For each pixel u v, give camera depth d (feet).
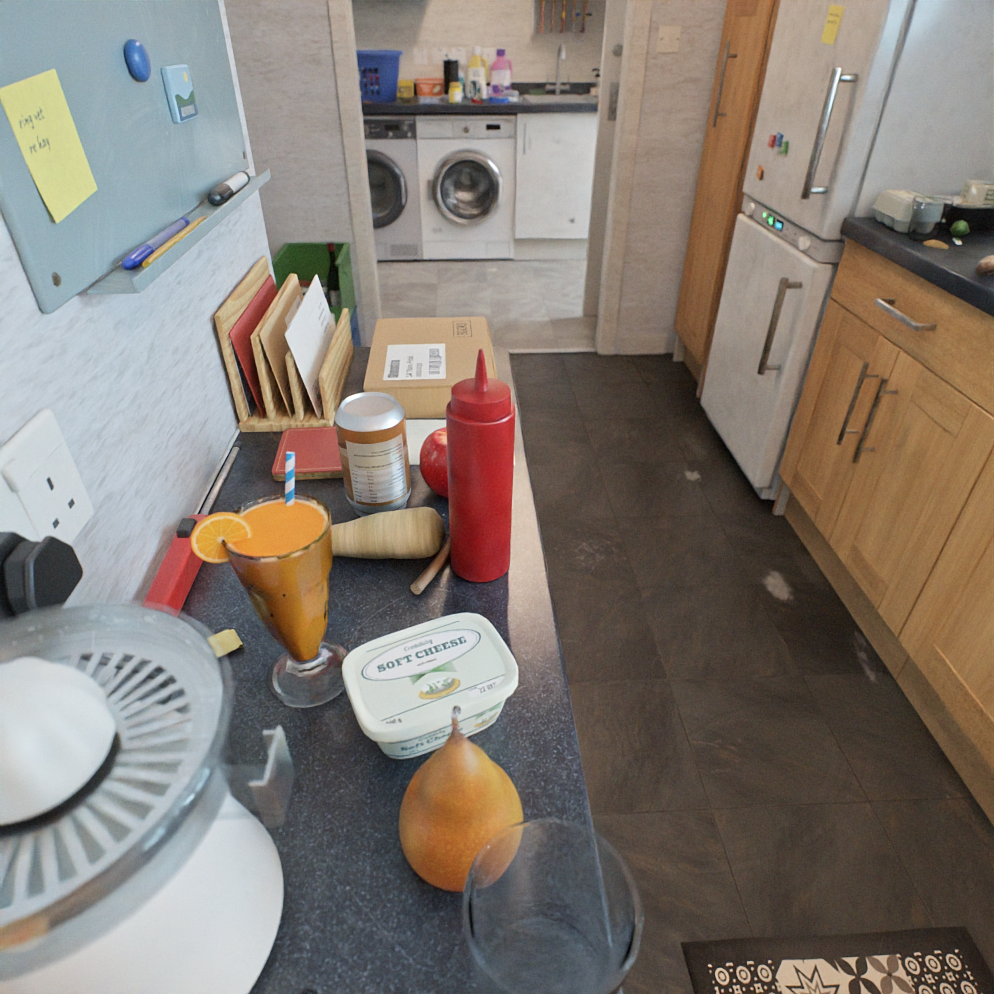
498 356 3.312
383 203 15.232
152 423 1.975
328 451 2.519
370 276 9.766
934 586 4.682
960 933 3.905
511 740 1.548
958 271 4.338
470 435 1.691
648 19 8.163
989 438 4.158
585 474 7.857
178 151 2.151
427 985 1.155
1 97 1.310
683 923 3.954
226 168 2.599
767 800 4.578
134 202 1.847
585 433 8.636
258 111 8.552
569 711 1.614
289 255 9.478
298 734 1.560
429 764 1.171
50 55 1.479
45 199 1.434
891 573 5.175
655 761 4.817
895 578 5.105
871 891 4.101
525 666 1.725
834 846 4.324
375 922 1.235
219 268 2.567
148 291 1.973
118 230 1.755
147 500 1.931
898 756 4.853
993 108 5.186
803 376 6.466
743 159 7.745
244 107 8.520
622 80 8.694
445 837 1.173
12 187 1.340
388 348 3.013
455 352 2.978
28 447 1.364
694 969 3.755
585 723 5.076
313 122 8.653
